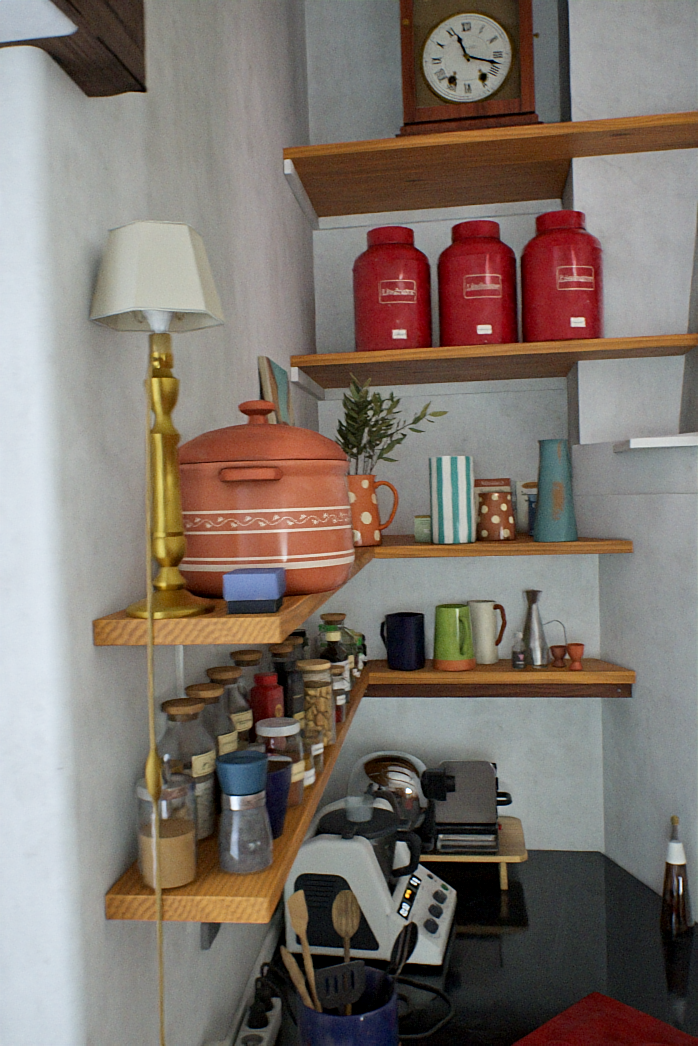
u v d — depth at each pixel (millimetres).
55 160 1010
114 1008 1110
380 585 2574
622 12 2518
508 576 2520
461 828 2367
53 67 1010
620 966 1899
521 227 2944
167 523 1097
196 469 1244
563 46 2735
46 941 1011
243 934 1786
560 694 2328
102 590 1113
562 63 2784
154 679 1298
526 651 2437
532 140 2413
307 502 1248
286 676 1616
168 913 1077
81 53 999
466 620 2347
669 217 2521
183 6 1544
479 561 2530
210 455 1238
